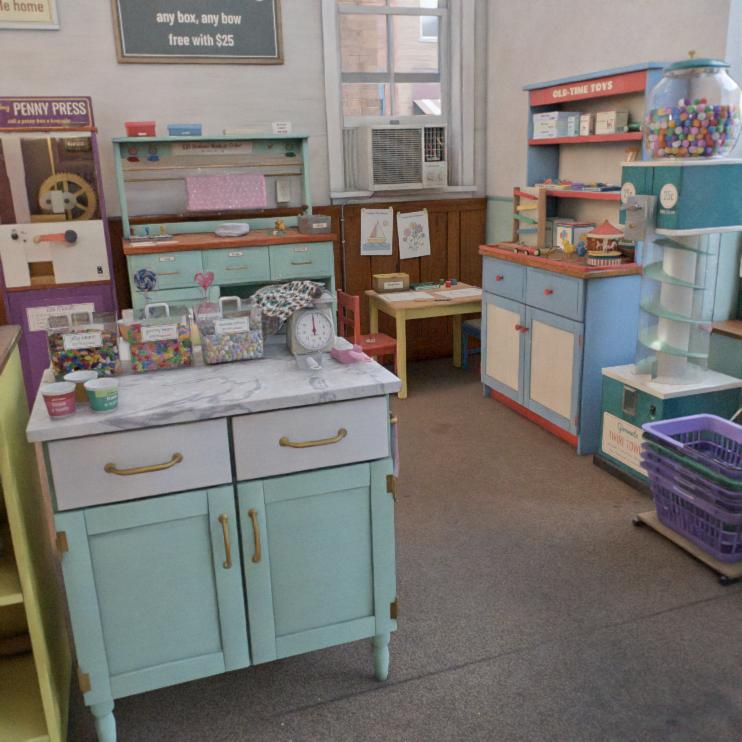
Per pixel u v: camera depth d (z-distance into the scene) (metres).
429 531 2.586
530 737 1.661
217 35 3.881
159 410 1.452
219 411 1.481
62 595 2.271
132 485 1.479
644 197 2.565
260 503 1.580
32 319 3.513
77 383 1.478
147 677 1.597
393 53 4.348
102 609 1.531
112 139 3.646
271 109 4.073
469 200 4.563
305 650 1.713
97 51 3.725
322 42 4.072
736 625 2.026
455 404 3.894
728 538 2.240
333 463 1.615
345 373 1.662
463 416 3.712
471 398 3.982
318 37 4.058
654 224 2.591
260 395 1.525
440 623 2.076
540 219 3.553
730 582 2.209
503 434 3.457
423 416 3.730
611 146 3.367
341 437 1.574
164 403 1.494
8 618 1.870
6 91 3.639
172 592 1.573
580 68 3.564
